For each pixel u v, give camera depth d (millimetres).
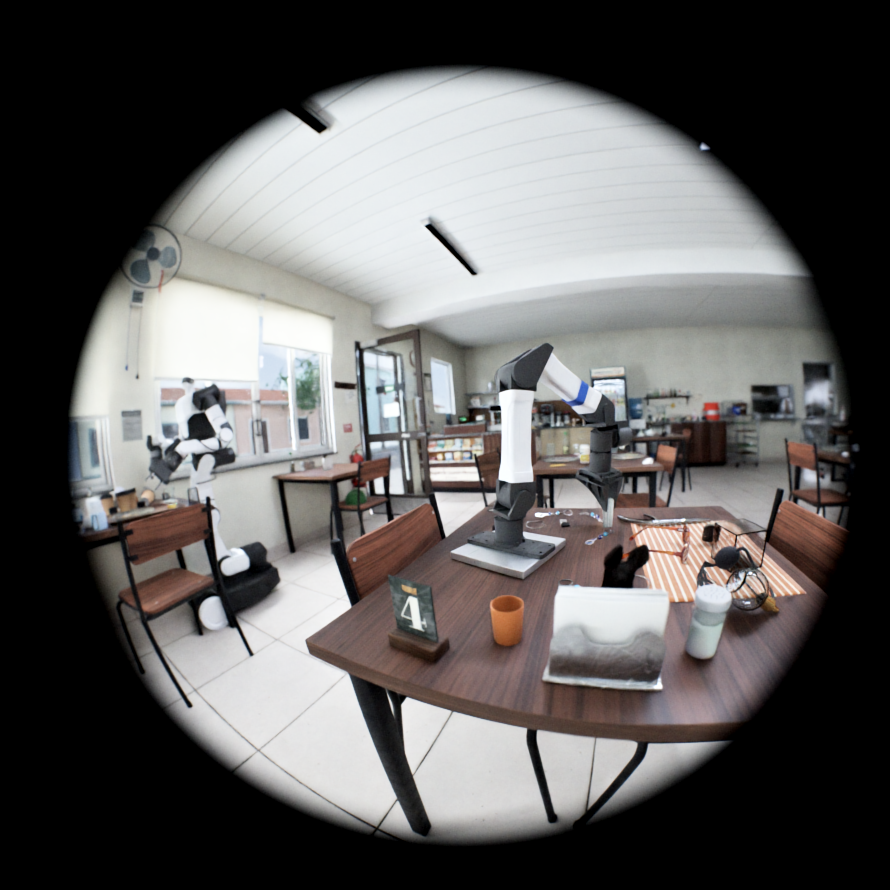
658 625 256
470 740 809
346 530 3288
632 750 658
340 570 571
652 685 253
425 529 885
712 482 3856
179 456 1231
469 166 1597
